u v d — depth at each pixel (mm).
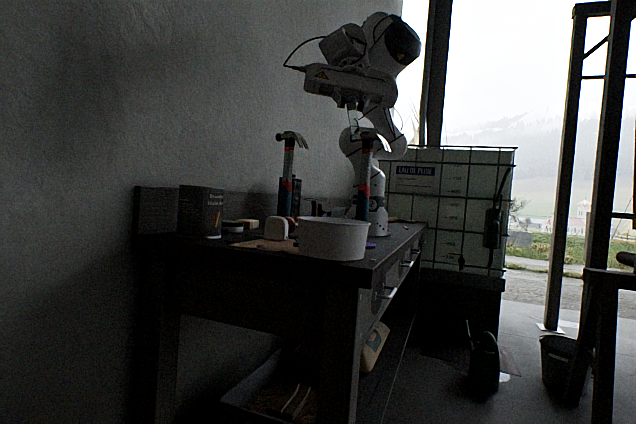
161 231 936
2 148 608
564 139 3041
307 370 1360
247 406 1129
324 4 1936
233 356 1358
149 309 892
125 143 834
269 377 1318
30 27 632
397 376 2065
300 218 759
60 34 680
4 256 623
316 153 2007
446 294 2778
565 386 1935
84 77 730
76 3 703
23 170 640
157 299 883
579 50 3003
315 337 767
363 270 676
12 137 620
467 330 2319
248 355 1466
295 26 1625
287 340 1837
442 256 2805
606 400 1558
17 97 622
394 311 2468
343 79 739
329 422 732
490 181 2688
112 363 850
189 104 1023
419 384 1993
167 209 949
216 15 1102
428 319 2824
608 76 2243
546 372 2089
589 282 1685
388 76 772
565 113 3061
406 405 1777
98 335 809
